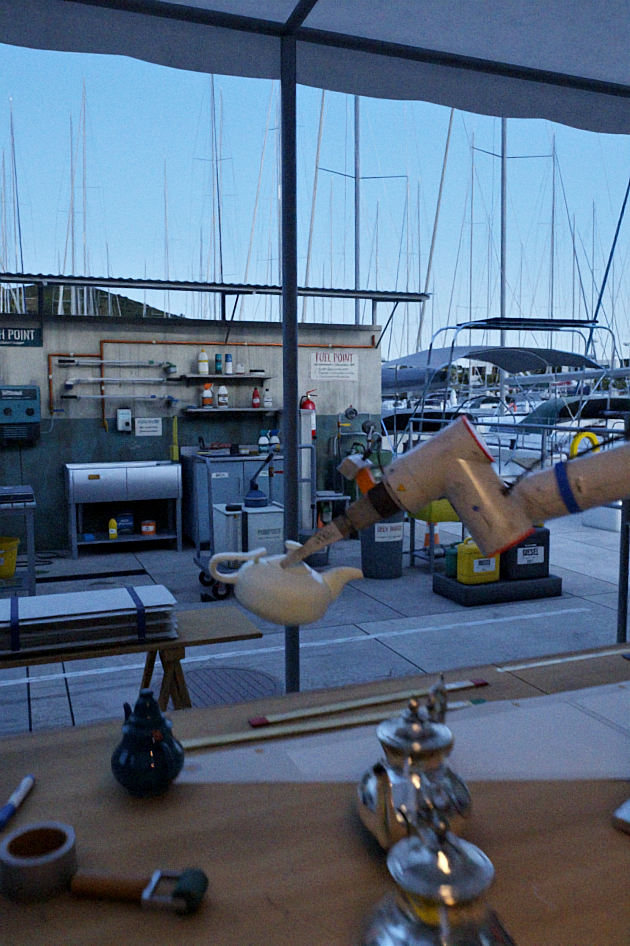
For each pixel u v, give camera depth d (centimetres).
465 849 77.4
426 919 72.9
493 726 143.5
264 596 110.6
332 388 801.8
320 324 788.8
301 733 141.0
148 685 280.2
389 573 597.6
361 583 584.5
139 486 686.0
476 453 104.8
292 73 286.7
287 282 293.5
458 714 148.8
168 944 86.6
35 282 646.2
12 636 233.8
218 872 99.8
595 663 177.1
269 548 548.2
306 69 297.1
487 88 326.0
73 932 88.6
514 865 101.0
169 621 252.1
